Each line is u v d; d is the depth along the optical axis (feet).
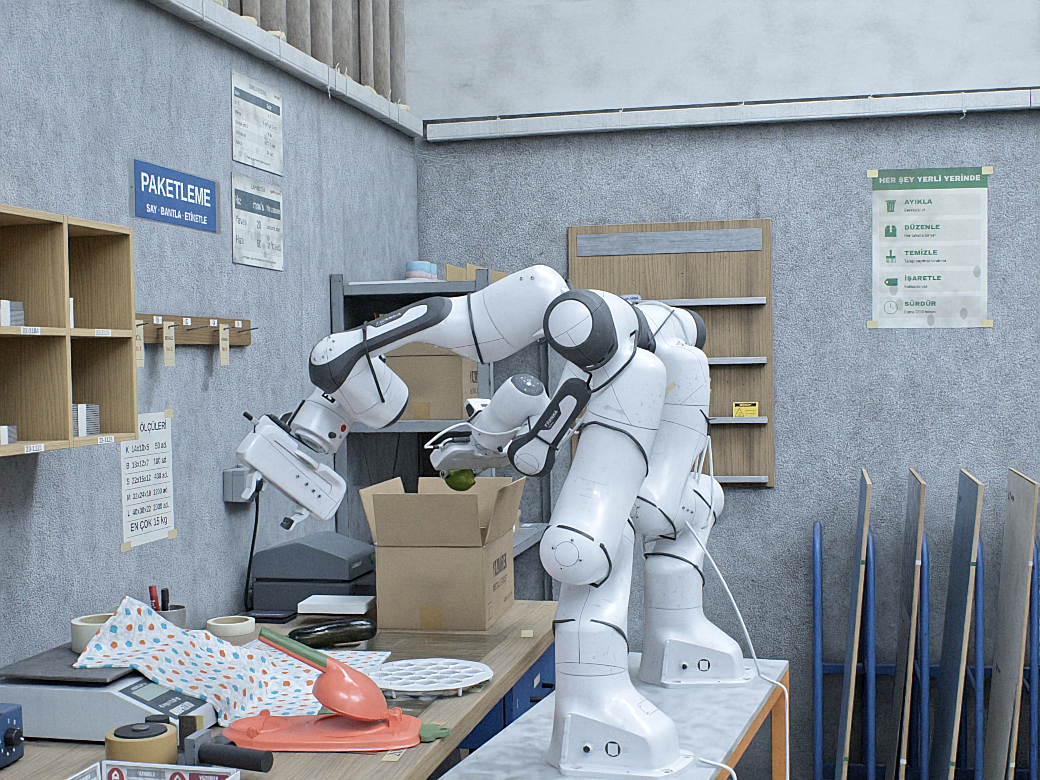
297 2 11.952
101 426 7.478
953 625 12.804
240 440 10.268
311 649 6.692
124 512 8.525
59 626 7.766
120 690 6.633
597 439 6.468
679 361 8.121
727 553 14.289
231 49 10.171
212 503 9.777
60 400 6.774
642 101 14.325
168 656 7.156
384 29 14.245
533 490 14.725
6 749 6.234
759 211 14.095
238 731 6.584
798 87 13.966
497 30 14.641
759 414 14.118
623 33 14.343
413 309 6.805
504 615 9.880
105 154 8.340
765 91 14.041
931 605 13.849
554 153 14.547
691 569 8.224
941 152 13.674
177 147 9.294
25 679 6.863
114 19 8.453
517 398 9.126
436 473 14.959
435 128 14.695
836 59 13.872
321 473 7.222
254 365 10.541
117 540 8.435
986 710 13.762
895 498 13.892
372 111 13.162
